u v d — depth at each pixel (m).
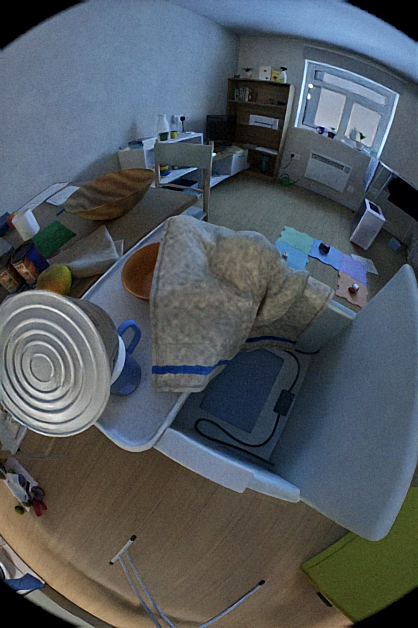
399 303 0.184
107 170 1.083
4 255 0.292
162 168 1.314
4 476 0.437
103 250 0.388
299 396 0.412
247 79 1.144
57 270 0.284
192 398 0.423
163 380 0.243
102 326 0.106
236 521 0.588
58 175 0.773
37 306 0.072
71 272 0.317
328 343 0.401
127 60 0.434
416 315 0.144
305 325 0.393
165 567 0.387
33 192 0.685
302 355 0.482
